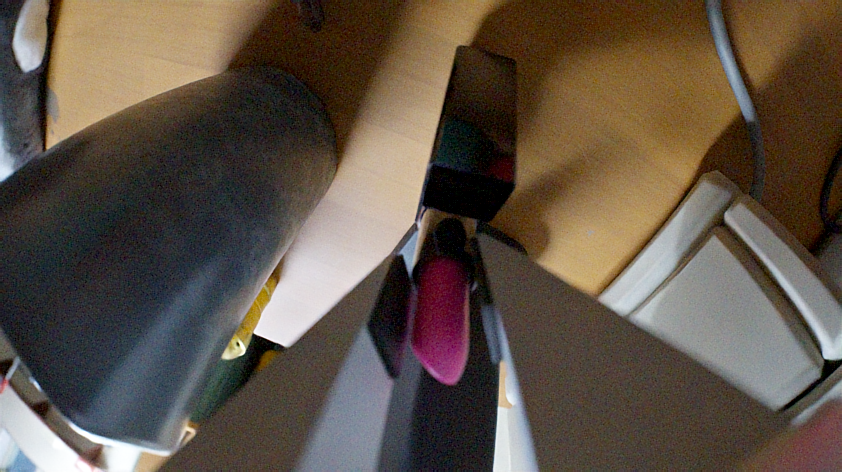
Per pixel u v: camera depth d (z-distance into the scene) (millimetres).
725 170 107
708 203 96
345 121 118
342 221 147
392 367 52
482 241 71
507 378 201
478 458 75
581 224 135
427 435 77
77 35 82
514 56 97
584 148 114
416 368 99
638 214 129
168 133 51
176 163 50
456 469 71
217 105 67
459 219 86
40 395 862
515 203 133
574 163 119
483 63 85
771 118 85
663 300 107
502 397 242
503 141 72
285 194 85
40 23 58
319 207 143
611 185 122
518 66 99
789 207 109
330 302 184
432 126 116
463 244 78
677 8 73
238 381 1693
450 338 57
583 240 141
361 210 142
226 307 60
